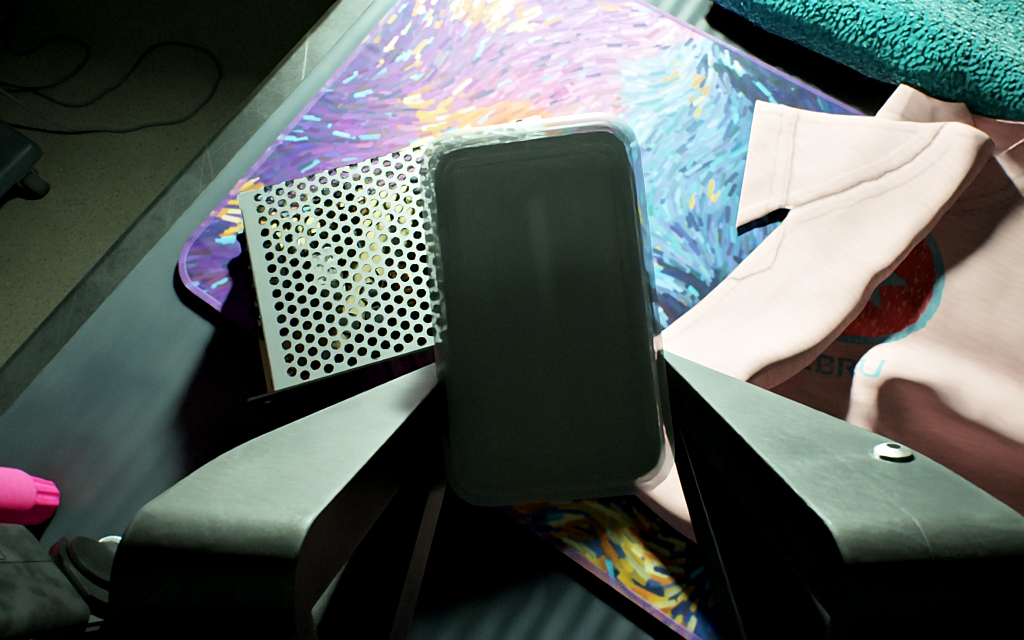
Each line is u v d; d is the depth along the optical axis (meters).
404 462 0.104
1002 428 0.300
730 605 0.103
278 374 0.295
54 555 0.246
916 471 0.080
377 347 0.299
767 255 0.348
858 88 0.389
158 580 0.071
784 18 0.380
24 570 0.220
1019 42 0.363
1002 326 0.337
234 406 0.332
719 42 0.395
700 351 0.321
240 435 0.327
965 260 0.348
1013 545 0.067
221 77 1.372
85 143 1.324
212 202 0.367
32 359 0.345
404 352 0.298
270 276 0.310
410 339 0.331
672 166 0.369
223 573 0.070
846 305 0.325
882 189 0.352
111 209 1.278
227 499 0.078
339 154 0.373
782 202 0.357
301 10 1.425
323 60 0.397
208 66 1.381
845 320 0.322
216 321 0.346
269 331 0.301
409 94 0.385
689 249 0.353
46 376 0.337
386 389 0.118
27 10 1.428
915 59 0.363
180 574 0.071
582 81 0.387
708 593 0.300
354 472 0.085
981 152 0.353
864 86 0.389
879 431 0.314
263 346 0.330
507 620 0.300
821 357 0.331
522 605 0.302
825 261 0.340
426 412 0.115
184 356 0.340
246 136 0.386
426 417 0.115
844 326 0.323
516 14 0.402
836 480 0.079
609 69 0.390
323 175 0.326
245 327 0.341
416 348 0.299
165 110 1.348
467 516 0.315
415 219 0.319
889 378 0.315
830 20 0.371
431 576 0.306
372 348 0.299
